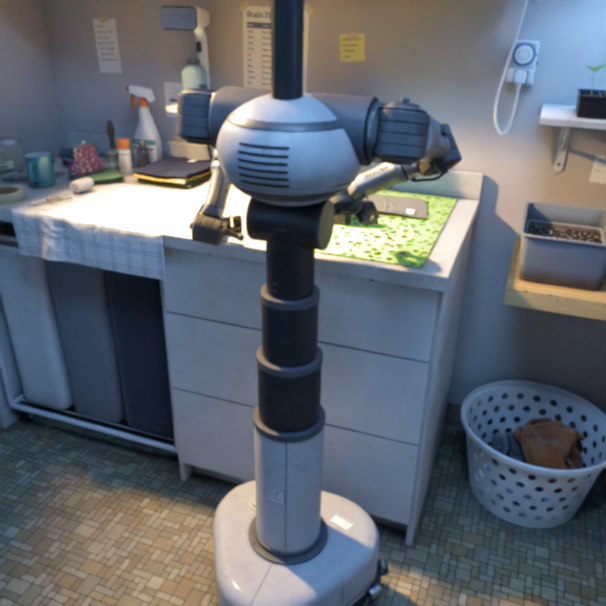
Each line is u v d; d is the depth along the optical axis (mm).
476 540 1805
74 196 1847
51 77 2256
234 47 1985
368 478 1707
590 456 1939
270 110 985
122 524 1835
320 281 1506
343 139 991
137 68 2133
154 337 1866
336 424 1669
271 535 1393
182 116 1106
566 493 1755
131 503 1911
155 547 1761
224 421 1808
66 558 1721
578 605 1616
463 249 1744
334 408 1649
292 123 965
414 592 1643
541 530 1843
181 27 1822
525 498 1885
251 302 1602
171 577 1671
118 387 2050
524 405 2090
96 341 1957
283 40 963
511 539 1810
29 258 1908
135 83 2159
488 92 1781
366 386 1585
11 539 1778
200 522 1848
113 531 1811
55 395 2137
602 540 1813
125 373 1976
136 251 1623
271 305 1162
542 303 1569
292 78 989
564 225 1791
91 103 2253
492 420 2097
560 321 1982
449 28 1749
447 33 1756
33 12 2129
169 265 1645
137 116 2209
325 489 1780
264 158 967
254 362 1680
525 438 1876
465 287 2046
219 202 1353
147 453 2121
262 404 1272
